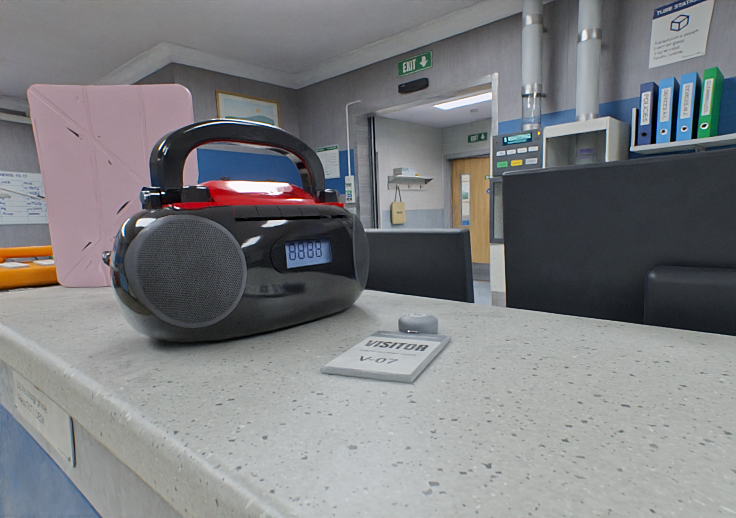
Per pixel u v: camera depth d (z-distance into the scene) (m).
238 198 0.371
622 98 2.754
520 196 0.498
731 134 2.216
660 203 0.412
